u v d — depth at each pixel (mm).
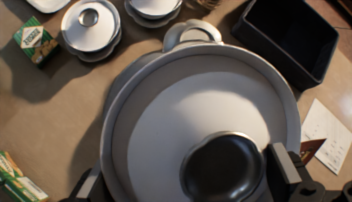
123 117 128
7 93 461
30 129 456
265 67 130
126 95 126
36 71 480
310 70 568
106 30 452
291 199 88
